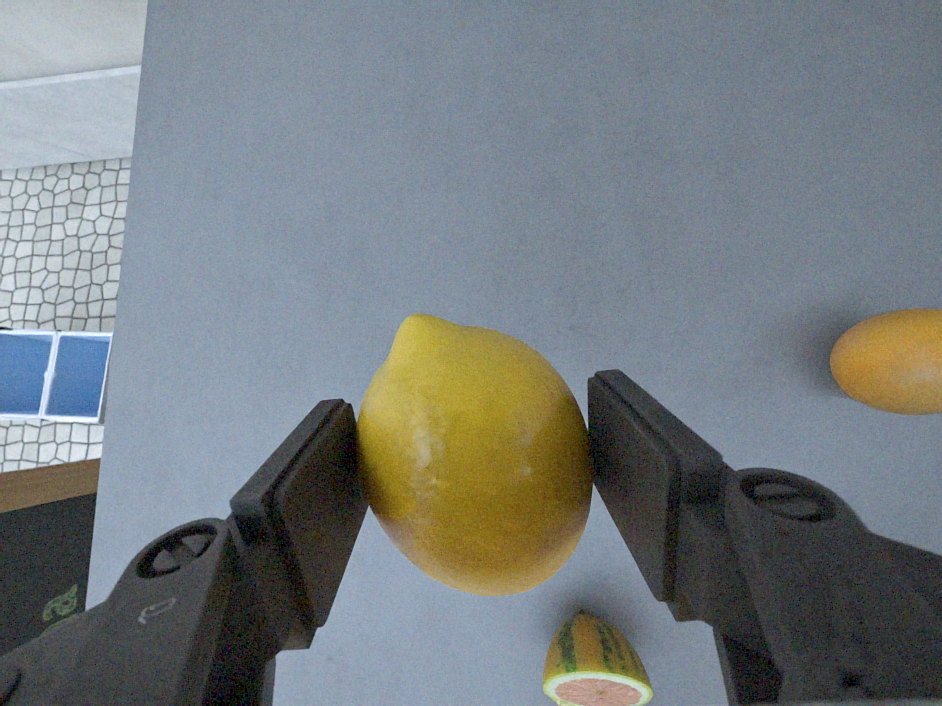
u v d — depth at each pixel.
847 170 0.270
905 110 0.272
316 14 0.334
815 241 0.265
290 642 0.064
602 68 0.299
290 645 0.064
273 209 0.310
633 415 0.068
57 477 0.474
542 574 0.078
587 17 0.307
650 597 0.243
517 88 0.304
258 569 0.053
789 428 0.249
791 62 0.285
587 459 0.081
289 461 0.064
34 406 1.012
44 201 1.296
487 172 0.296
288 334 0.293
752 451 0.250
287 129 0.320
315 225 0.304
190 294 0.306
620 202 0.282
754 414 0.253
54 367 0.916
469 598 0.254
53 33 0.879
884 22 0.283
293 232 0.305
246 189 0.315
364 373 0.283
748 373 0.257
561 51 0.305
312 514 0.067
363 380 0.282
